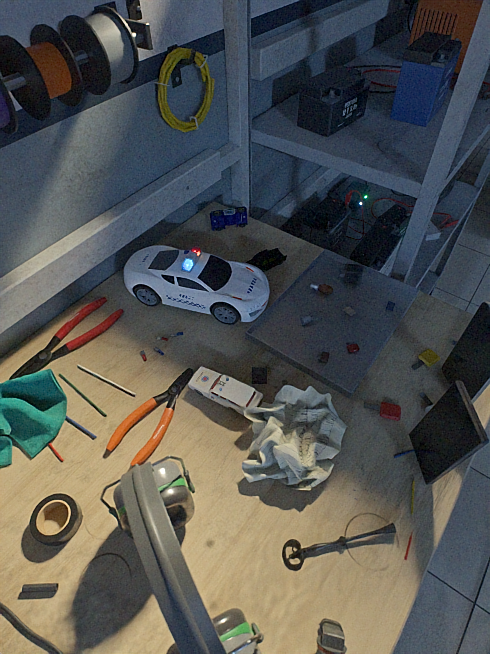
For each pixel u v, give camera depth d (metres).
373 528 0.506
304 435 0.575
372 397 0.625
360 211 1.477
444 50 0.819
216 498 0.533
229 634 0.354
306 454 0.548
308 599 0.458
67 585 0.470
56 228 0.663
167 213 0.814
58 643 0.434
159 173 0.793
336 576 0.473
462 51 1.060
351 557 0.485
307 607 0.453
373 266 1.080
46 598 0.462
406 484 0.540
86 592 0.465
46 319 0.732
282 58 0.881
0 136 0.529
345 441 0.580
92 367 0.669
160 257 0.730
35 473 0.556
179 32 0.678
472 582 1.220
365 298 0.756
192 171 0.816
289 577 0.473
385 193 1.551
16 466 0.563
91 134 0.636
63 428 0.600
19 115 0.536
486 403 0.615
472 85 0.607
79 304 0.761
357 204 1.441
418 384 0.638
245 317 0.696
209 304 0.698
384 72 1.132
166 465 0.458
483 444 0.416
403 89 0.880
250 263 0.797
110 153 0.681
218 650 0.304
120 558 0.488
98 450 0.577
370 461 0.561
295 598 0.459
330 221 1.202
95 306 0.742
